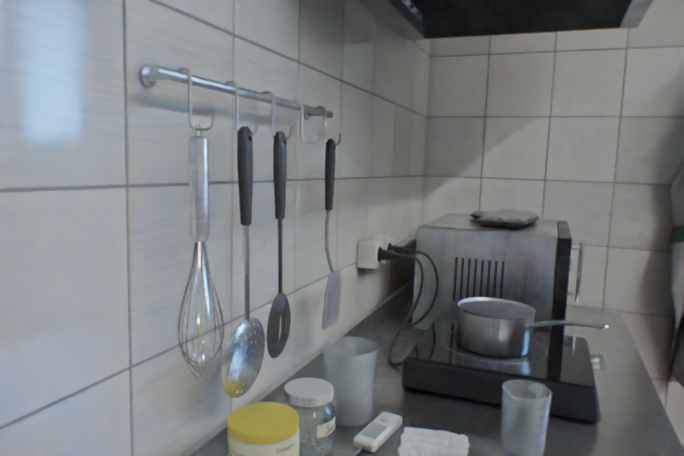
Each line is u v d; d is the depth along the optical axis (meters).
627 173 1.627
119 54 0.540
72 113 0.493
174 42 0.615
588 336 1.410
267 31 0.806
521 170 1.737
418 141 1.744
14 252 0.449
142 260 0.593
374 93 1.292
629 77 1.599
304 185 0.967
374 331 1.385
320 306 1.078
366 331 1.321
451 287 1.340
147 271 0.602
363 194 1.273
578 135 1.665
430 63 1.807
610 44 1.607
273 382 0.909
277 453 0.640
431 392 1.028
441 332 1.175
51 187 0.480
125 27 0.546
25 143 0.451
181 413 0.679
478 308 1.167
